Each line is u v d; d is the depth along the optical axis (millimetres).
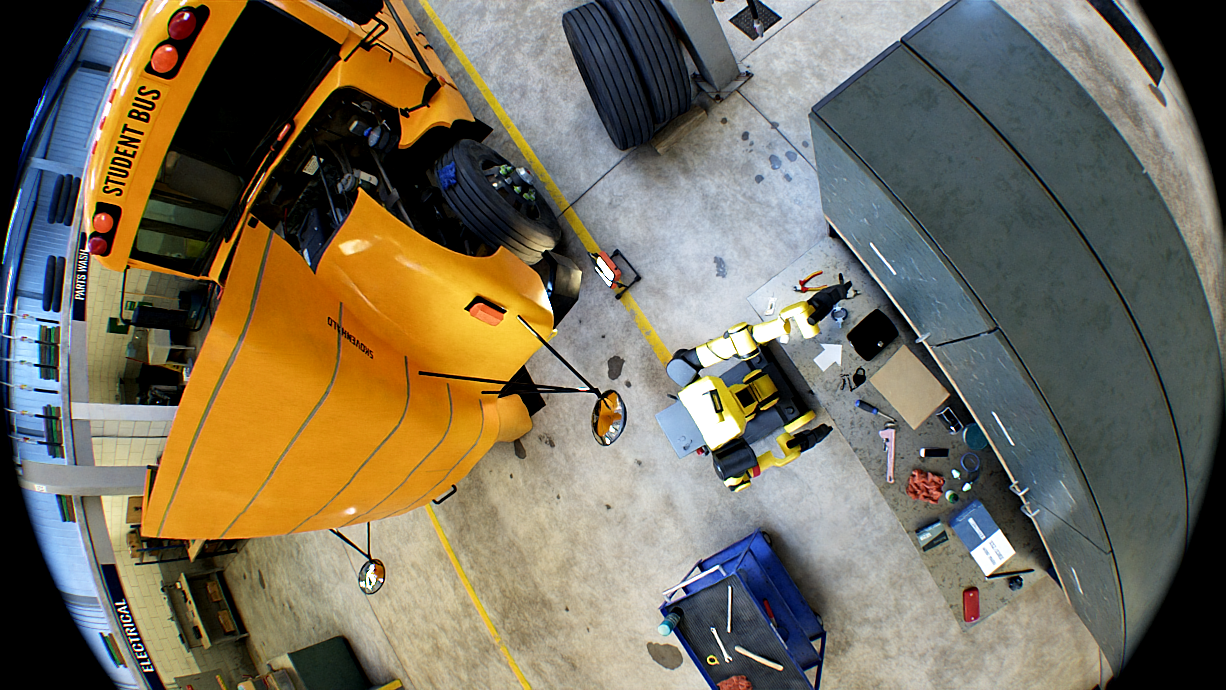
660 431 3248
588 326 3555
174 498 1454
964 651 2190
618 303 3467
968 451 1728
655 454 3248
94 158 1755
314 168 2903
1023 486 1232
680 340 3246
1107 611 664
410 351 2028
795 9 3051
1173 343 597
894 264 1273
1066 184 761
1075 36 2061
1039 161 792
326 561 4829
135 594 4746
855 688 2465
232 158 3349
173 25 1527
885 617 2471
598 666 3267
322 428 1597
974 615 1580
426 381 2054
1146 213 648
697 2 2405
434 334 2063
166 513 1533
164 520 1573
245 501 1687
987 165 850
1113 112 1961
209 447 1365
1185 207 1620
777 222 3027
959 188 879
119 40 9319
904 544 2494
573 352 3590
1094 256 726
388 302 1836
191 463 1356
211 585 6069
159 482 1339
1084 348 730
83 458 2672
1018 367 802
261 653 5812
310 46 3014
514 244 3061
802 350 2091
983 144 855
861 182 1045
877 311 1899
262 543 5613
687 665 2980
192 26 1626
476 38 4434
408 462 2099
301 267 1510
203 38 1769
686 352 1911
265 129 3421
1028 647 1969
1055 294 770
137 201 2189
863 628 2520
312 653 4135
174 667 4481
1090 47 2000
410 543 4198
